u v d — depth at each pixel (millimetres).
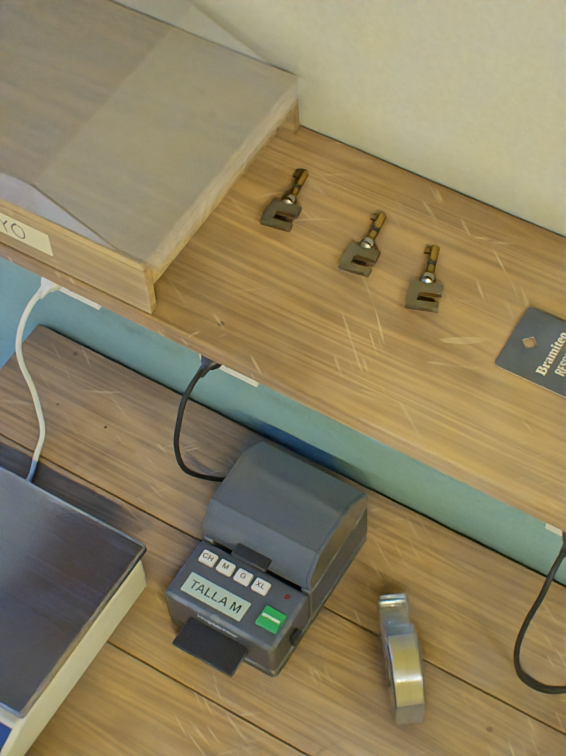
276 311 1206
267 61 1278
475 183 1251
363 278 1220
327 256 1234
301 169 1285
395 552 1690
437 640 1631
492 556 1683
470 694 1596
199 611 1578
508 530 1651
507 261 1224
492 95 1163
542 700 1589
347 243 1240
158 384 1825
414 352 1179
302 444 1760
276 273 1227
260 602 1578
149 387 1823
